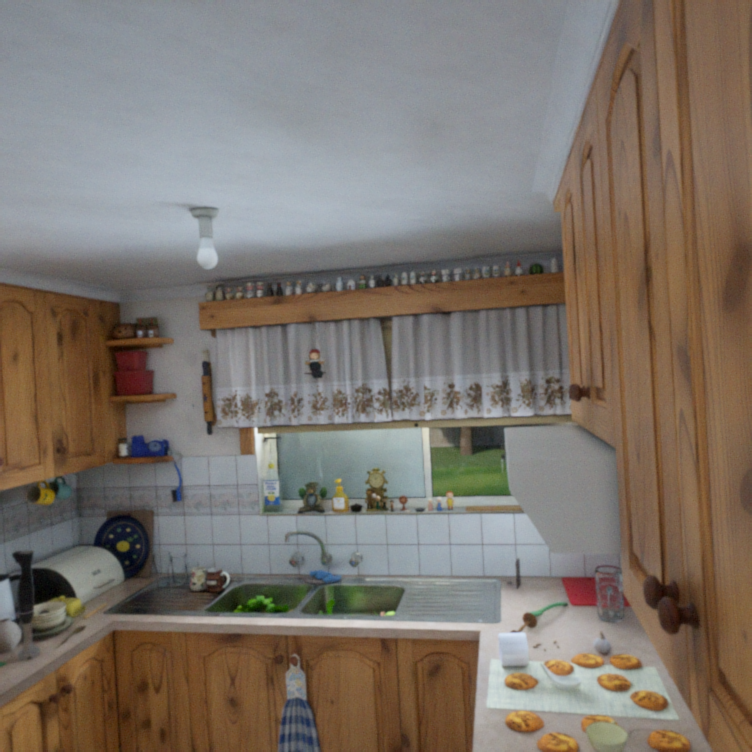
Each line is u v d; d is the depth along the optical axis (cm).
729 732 53.4
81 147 132.0
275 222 202.9
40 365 271.7
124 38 91.9
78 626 260.4
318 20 90.1
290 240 230.1
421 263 293.2
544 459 102.5
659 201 66.2
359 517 306.7
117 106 113.8
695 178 54.4
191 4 84.7
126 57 97.2
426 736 240.6
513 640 202.9
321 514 310.4
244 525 318.7
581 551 101.5
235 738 256.3
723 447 51.1
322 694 248.7
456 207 196.7
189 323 323.7
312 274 304.5
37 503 280.7
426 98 117.6
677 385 63.2
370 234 227.6
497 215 209.8
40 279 271.2
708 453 54.9
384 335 302.1
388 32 94.2
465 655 237.2
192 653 259.5
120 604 283.9
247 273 294.3
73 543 333.4
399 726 242.6
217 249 238.6
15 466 256.1
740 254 45.5
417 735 241.6
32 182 152.0
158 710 263.0
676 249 61.0
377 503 309.5
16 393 257.3
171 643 261.4
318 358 294.4
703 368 57.5
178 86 107.5
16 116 115.6
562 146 137.6
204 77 104.9
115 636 266.5
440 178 166.5
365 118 125.1
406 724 242.1
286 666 251.5
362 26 92.2
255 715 254.4
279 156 143.6
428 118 126.9
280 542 315.0
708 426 54.5
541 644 219.6
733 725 52.4
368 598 293.2
